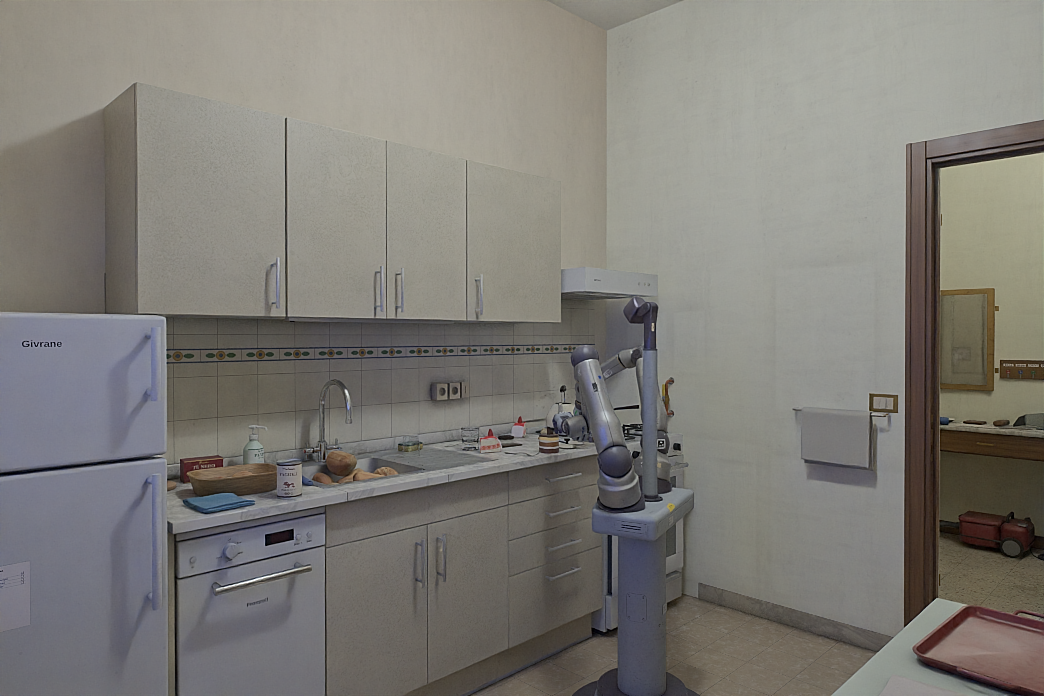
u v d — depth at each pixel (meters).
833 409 3.136
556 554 2.964
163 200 2.088
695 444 3.713
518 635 2.806
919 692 1.212
